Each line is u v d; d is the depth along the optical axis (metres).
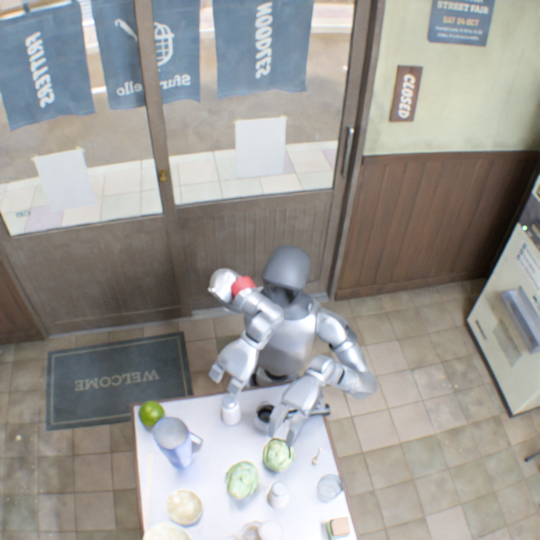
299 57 1.774
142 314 2.531
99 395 2.278
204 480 1.138
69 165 1.767
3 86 1.575
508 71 1.712
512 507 1.833
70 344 2.490
